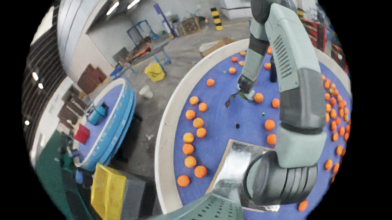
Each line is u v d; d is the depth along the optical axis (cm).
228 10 449.8
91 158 88.8
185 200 42.9
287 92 11.3
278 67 13.2
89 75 810.0
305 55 7.1
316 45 48.7
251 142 50.1
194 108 82.8
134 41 950.2
